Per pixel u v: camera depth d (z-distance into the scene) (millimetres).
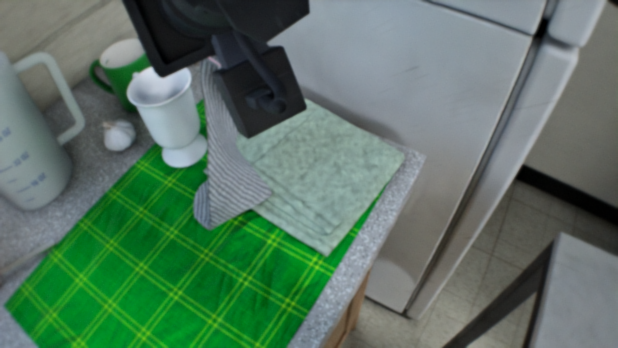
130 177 529
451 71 530
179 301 420
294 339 395
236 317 409
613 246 1393
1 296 421
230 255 454
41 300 418
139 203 502
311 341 393
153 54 235
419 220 830
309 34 622
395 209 487
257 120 226
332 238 453
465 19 461
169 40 248
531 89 477
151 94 497
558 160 1426
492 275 1362
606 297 364
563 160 1411
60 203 507
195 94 631
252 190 460
